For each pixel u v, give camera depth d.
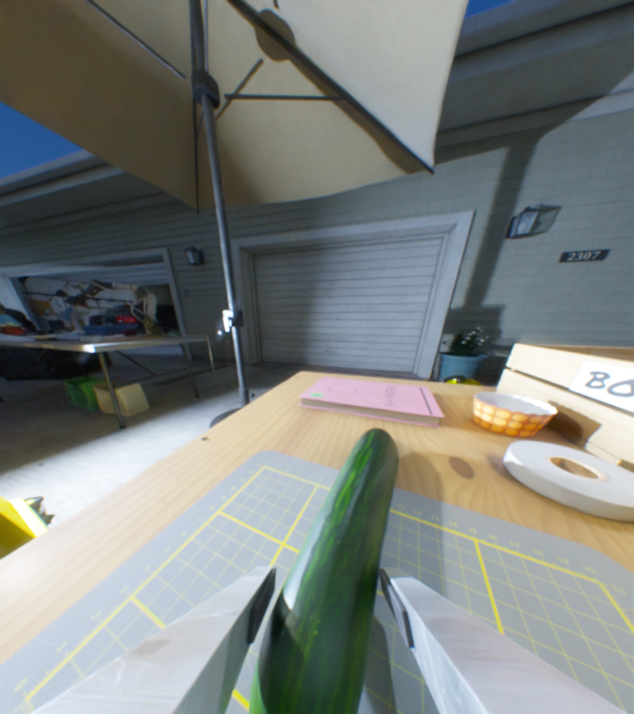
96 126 1.048
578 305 2.000
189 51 0.906
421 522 0.133
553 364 0.267
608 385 0.201
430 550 0.117
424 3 0.620
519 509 0.145
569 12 1.182
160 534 0.124
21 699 0.070
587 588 0.101
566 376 0.246
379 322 2.777
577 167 1.689
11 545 0.516
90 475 0.947
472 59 1.374
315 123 1.117
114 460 1.049
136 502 0.148
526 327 2.171
